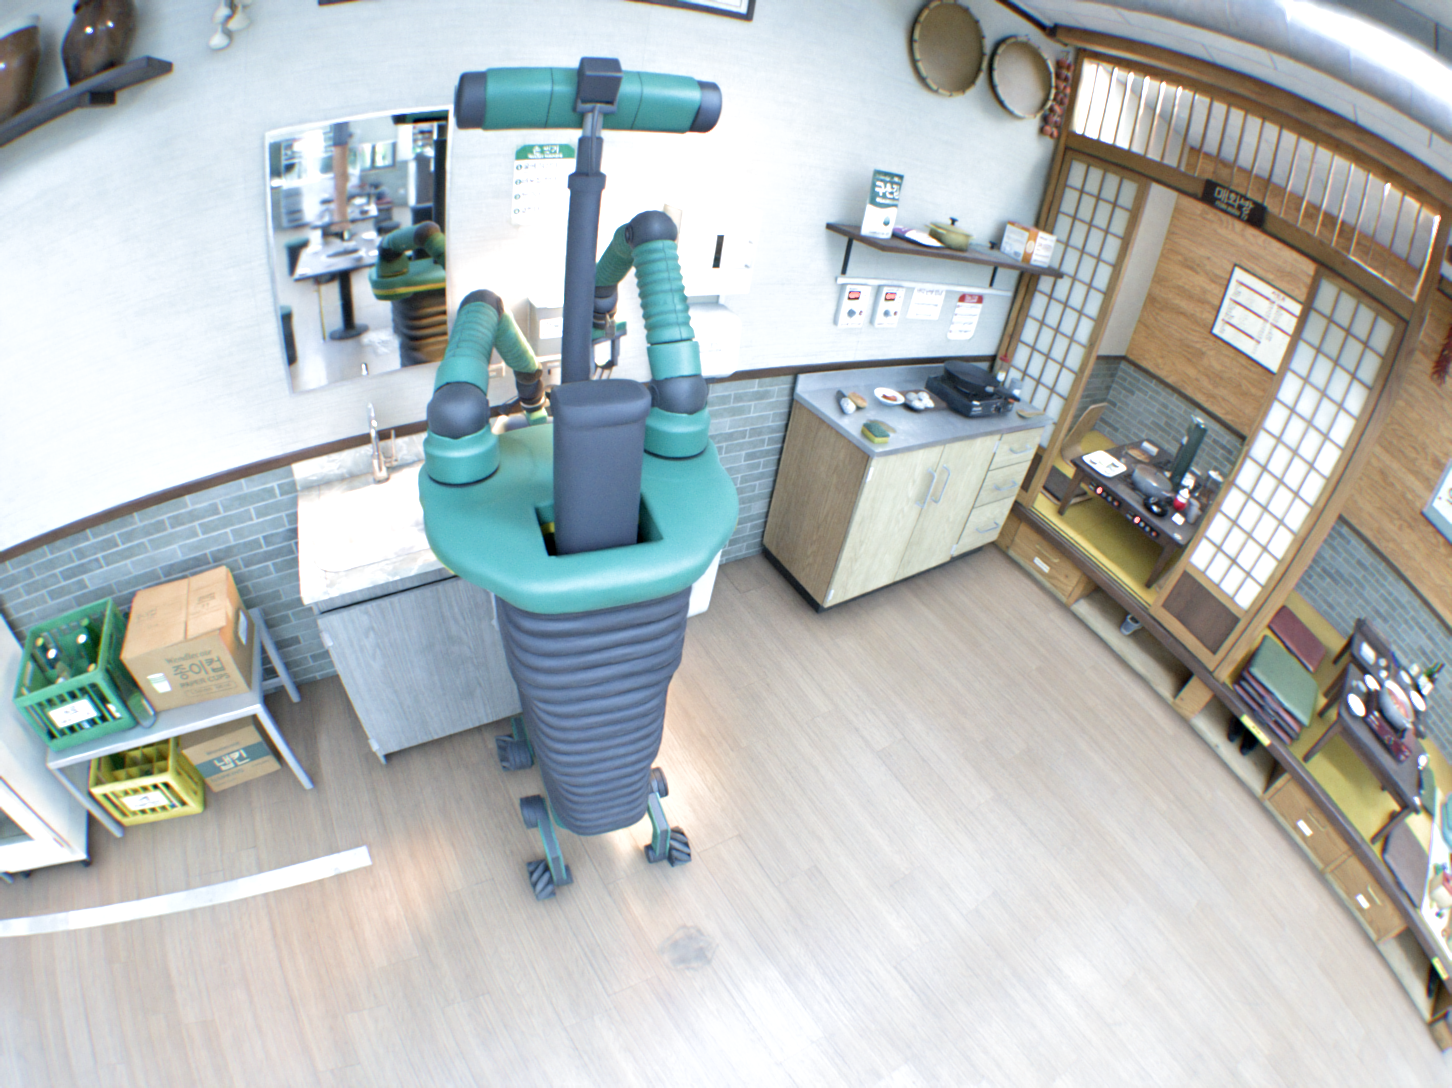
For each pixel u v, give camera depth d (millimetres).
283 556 1676
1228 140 2108
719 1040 1346
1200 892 1721
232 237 1062
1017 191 2335
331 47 900
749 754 2116
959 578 3040
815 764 2116
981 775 2141
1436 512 1942
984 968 1550
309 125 996
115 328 967
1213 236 2921
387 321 1448
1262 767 2178
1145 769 2202
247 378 1307
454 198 1353
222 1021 993
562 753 1196
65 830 1032
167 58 640
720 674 2378
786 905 1699
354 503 1587
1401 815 1348
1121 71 1950
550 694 1076
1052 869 1835
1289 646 2488
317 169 1082
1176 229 3147
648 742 1281
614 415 832
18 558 1010
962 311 2656
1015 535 3190
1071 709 2440
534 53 1187
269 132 944
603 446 861
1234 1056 1137
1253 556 2015
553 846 1517
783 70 1532
